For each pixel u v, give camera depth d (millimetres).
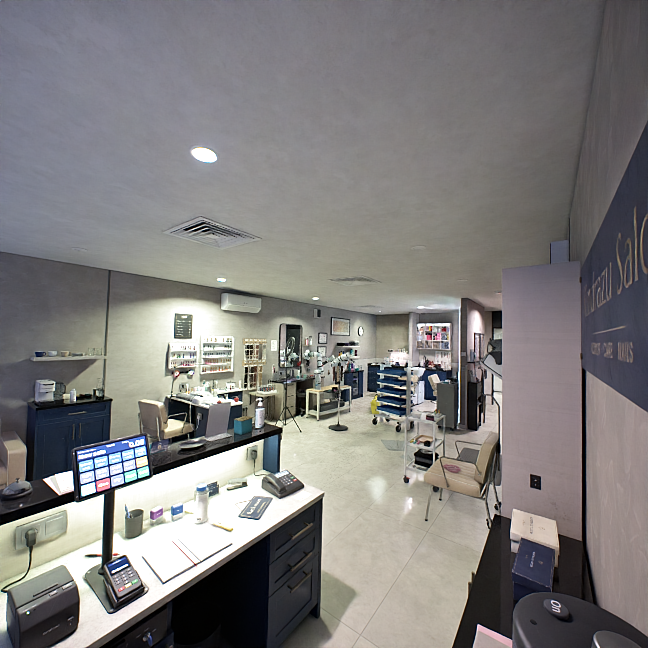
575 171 1514
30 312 3453
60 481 1234
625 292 446
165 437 3842
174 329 4797
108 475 1132
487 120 1182
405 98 1085
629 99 564
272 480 1809
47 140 1360
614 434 719
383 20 818
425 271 3787
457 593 2010
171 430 3921
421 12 795
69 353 3739
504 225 2241
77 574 1155
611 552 744
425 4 776
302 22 829
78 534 1294
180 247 2990
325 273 4036
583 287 961
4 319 3283
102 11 807
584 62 923
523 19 804
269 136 1310
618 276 489
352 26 837
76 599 936
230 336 5639
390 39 871
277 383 6242
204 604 1578
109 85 1052
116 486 1138
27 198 1955
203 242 2793
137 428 4360
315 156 1447
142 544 1335
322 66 964
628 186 423
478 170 1531
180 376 4879
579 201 1446
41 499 1101
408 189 1743
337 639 1682
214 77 1013
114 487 1132
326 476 3709
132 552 1283
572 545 1180
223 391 5154
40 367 3520
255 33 862
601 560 880
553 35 844
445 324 9010
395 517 2874
